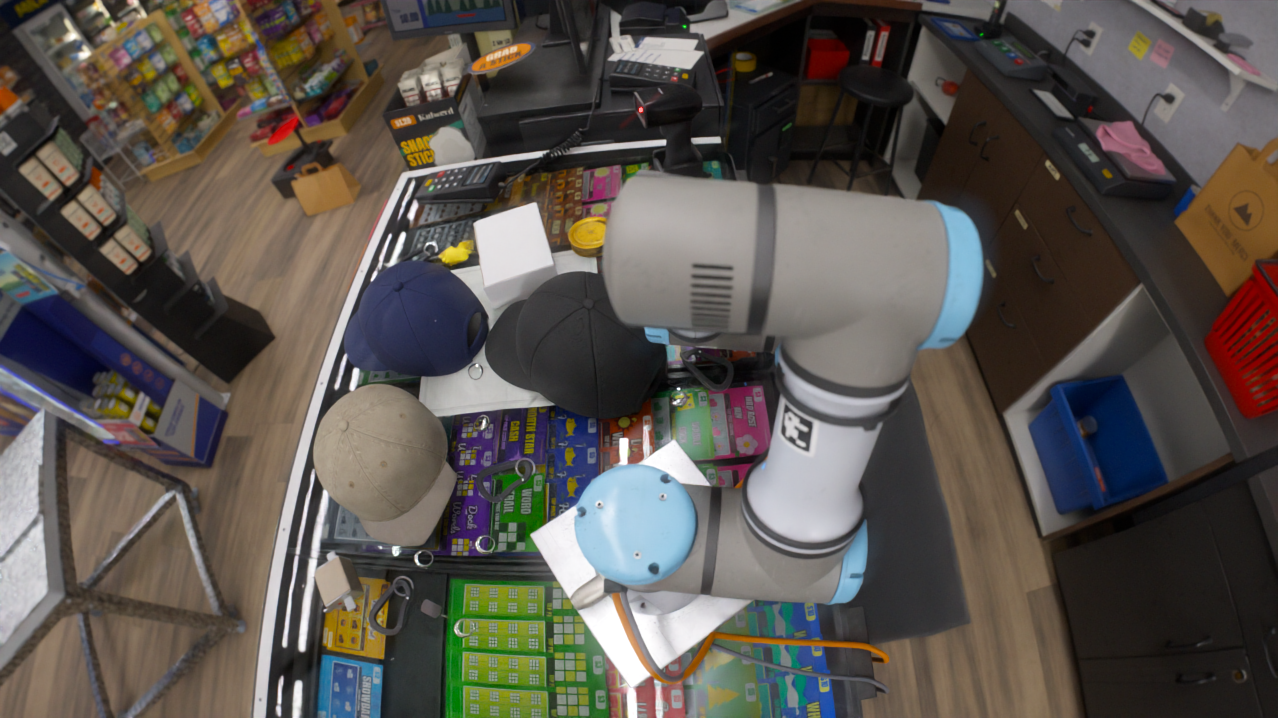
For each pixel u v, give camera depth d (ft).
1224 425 2.162
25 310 3.040
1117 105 3.894
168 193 9.565
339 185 7.830
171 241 8.236
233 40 7.175
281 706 1.403
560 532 1.718
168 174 10.205
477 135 3.267
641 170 0.816
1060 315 3.968
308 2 7.928
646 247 0.670
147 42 7.577
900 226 0.644
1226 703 1.779
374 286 1.967
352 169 8.822
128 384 4.258
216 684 3.640
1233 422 2.094
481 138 3.362
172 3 10.206
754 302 0.687
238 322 5.747
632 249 0.672
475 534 1.854
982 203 5.073
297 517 1.825
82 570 4.122
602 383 1.791
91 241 3.449
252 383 5.972
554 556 1.668
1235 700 1.717
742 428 2.108
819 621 1.687
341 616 1.672
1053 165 3.781
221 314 5.295
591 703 1.494
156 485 5.001
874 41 6.244
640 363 1.842
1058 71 3.877
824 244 0.646
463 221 2.918
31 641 1.811
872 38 6.102
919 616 4.172
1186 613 2.350
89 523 4.549
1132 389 4.252
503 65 2.899
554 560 1.660
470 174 2.786
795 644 1.484
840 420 0.791
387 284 1.958
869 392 0.750
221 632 3.728
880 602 4.298
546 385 1.863
